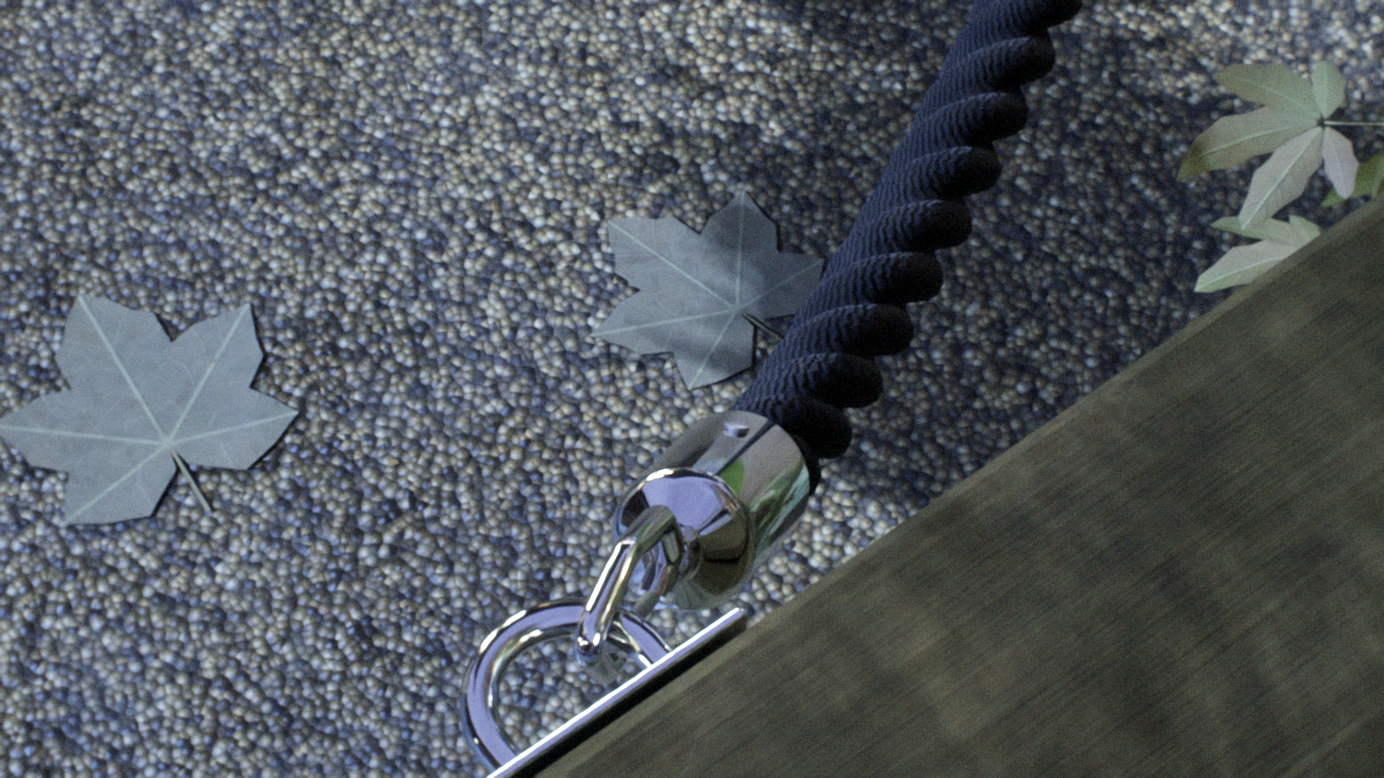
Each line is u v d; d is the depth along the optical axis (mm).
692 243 1590
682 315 1568
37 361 1560
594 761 701
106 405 1545
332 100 1639
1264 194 925
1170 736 703
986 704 708
